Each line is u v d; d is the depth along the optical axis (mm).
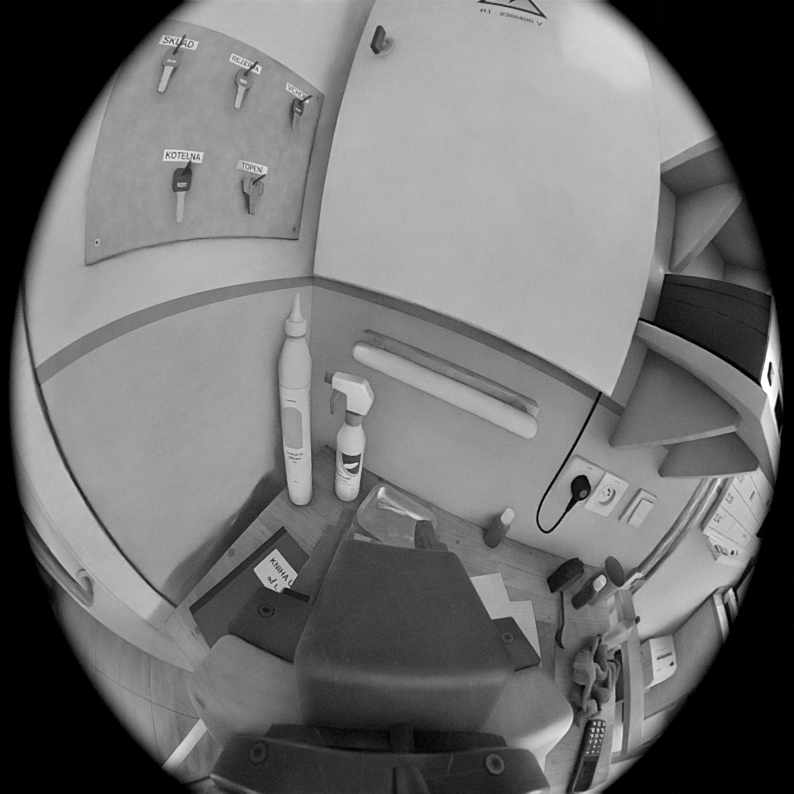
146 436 163
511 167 150
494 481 392
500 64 100
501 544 405
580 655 175
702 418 85
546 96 99
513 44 79
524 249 174
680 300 114
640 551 284
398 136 174
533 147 132
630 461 264
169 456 201
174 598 195
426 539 125
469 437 383
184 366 205
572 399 290
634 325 143
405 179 191
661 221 129
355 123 180
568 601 291
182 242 153
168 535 199
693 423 99
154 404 170
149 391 161
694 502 156
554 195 143
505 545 403
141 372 146
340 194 220
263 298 304
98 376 90
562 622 249
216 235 184
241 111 126
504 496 393
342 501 422
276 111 165
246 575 245
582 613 263
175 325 179
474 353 335
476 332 323
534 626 259
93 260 53
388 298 358
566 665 187
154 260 127
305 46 127
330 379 338
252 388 337
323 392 481
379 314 374
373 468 498
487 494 407
